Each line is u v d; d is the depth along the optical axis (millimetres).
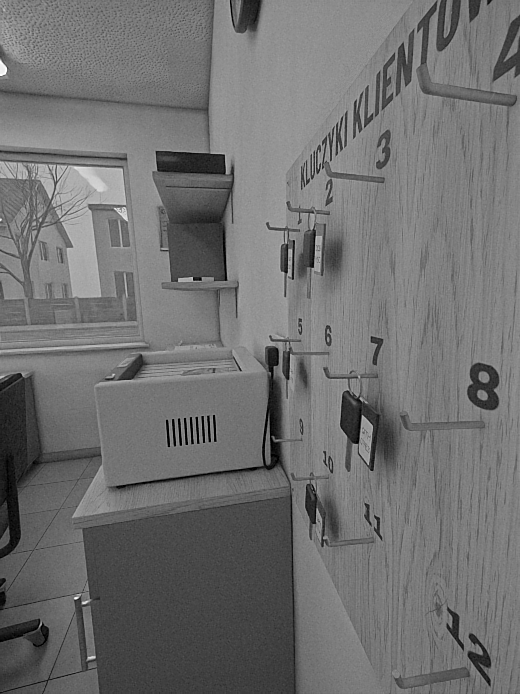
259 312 934
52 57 1941
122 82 2164
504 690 187
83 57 1941
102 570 638
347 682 459
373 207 283
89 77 2113
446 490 217
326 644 536
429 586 242
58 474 2484
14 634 1248
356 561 360
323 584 530
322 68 417
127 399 666
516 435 167
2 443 1122
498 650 188
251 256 1009
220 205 1645
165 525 649
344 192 334
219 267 1820
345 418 302
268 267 784
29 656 1258
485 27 173
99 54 1919
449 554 219
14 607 1451
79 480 2393
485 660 197
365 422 272
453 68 193
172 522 650
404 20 233
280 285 682
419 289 231
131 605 661
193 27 1739
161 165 1220
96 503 650
